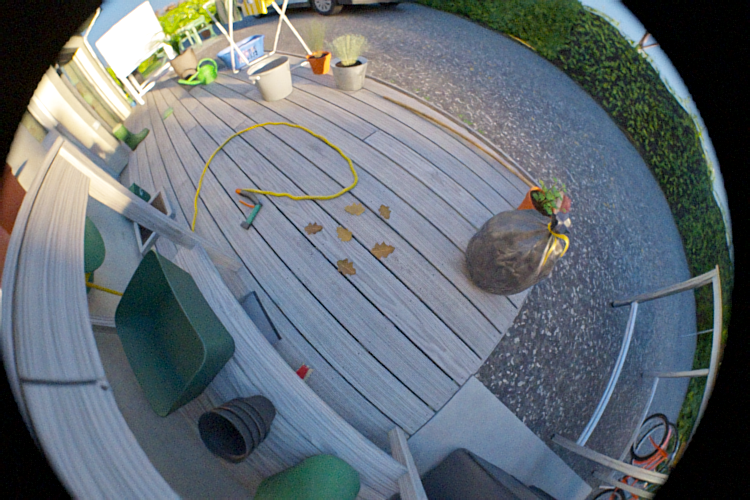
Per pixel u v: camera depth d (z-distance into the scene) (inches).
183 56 43.48
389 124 41.14
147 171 42.68
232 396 17.96
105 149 32.98
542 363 28.31
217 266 33.91
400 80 46.89
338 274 33.11
